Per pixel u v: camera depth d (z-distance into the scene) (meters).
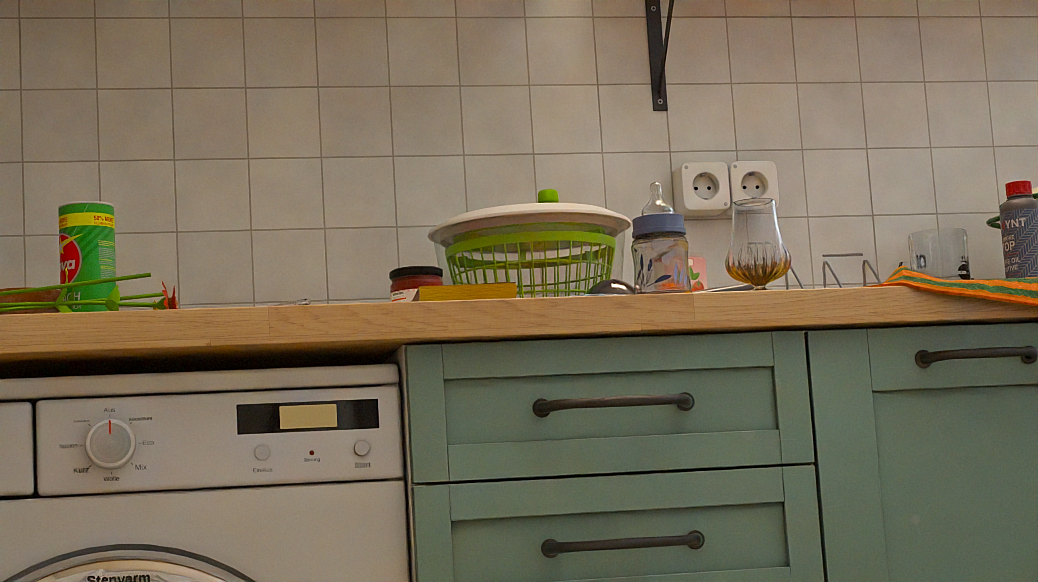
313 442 1.985
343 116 2.610
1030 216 2.464
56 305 2.037
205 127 2.571
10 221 2.500
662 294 2.040
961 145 2.785
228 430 1.969
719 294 2.053
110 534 1.934
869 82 2.772
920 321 2.101
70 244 2.239
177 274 2.532
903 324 2.121
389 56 2.636
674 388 2.056
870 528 2.066
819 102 2.752
